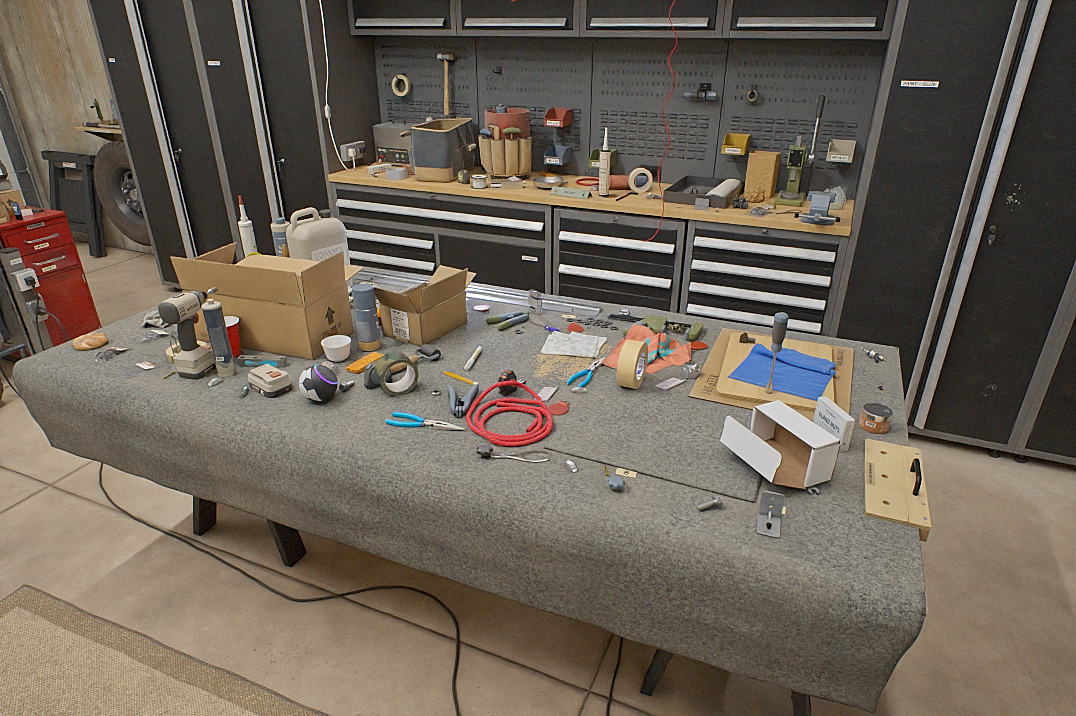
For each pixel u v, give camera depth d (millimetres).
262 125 3798
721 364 1998
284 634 2116
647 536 1347
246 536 2518
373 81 3954
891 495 1440
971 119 2470
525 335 2196
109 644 2076
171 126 4093
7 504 2687
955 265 2688
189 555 2429
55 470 2890
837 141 3126
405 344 2136
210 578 2329
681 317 2328
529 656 2041
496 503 1452
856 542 1324
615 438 1643
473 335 2197
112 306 4550
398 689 1941
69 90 5179
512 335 2196
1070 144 2384
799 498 1446
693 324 2208
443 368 1988
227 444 1716
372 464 1572
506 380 1817
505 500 1450
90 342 2097
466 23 3393
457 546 1533
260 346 2081
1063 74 2314
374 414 1757
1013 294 2647
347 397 1836
